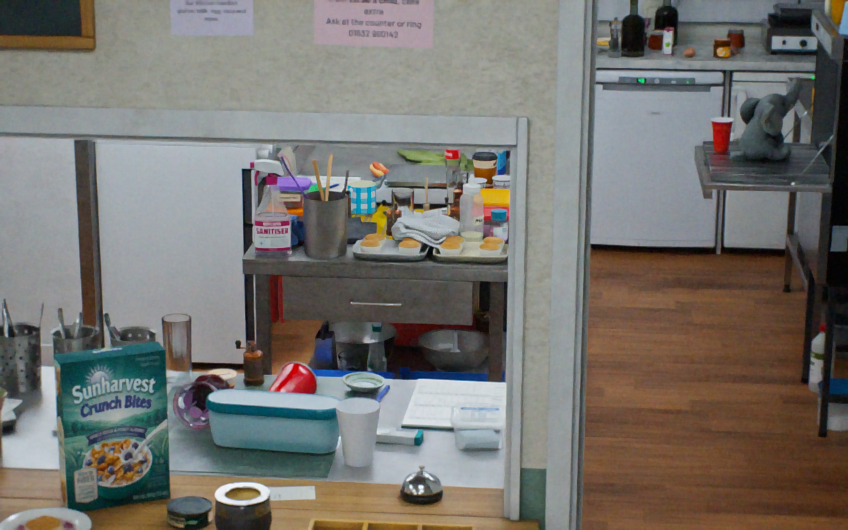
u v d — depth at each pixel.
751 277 8.180
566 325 3.352
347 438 3.694
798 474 6.022
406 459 3.753
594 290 7.985
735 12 8.718
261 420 3.755
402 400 4.082
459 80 3.261
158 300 6.918
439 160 6.248
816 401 6.676
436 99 3.274
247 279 6.880
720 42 8.288
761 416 6.528
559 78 3.229
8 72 3.334
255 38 3.275
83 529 3.382
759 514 5.715
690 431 6.387
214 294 6.890
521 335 3.361
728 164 6.279
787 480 5.974
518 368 3.379
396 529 3.334
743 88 8.269
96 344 4.113
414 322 5.171
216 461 3.734
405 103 3.281
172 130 3.317
